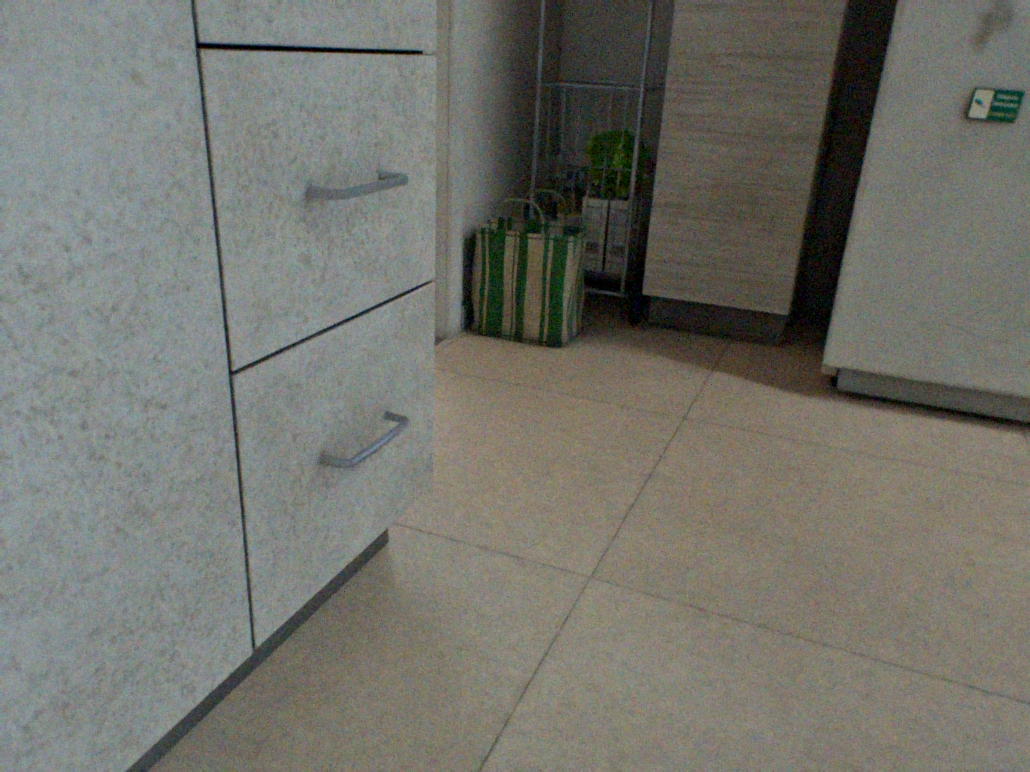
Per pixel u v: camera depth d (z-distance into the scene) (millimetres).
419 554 1196
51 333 559
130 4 570
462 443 1535
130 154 590
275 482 818
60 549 599
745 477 1457
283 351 794
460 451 1504
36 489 571
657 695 956
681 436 1602
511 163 2248
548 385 1817
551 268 1977
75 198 557
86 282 576
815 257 2341
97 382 600
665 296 2121
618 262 2242
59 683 622
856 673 1008
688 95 1941
